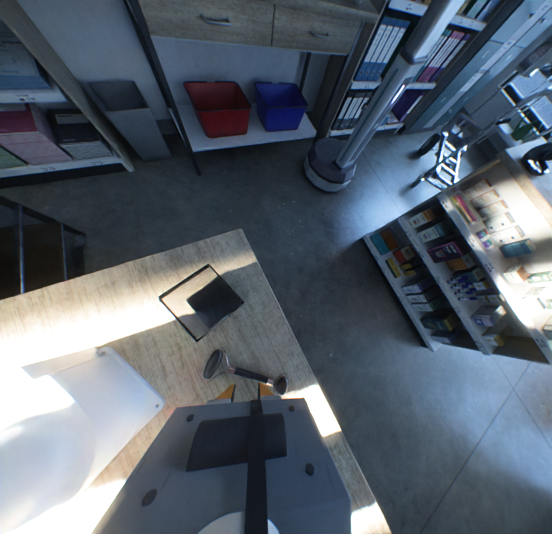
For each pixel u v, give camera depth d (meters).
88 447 0.145
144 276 0.253
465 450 1.316
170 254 0.271
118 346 0.224
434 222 1.270
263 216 1.399
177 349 0.240
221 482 0.092
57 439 0.138
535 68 1.927
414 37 0.754
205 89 1.110
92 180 1.134
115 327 0.229
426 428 1.281
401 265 1.460
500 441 1.419
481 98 2.615
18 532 0.125
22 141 0.846
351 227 1.616
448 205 0.971
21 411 0.140
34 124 0.842
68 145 0.934
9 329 0.203
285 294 1.272
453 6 0.675
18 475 0.113
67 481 0.137
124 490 0.086
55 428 0.141
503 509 1.270
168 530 0.073
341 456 0.258
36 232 0.855
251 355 0.263
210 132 1.160
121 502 0.082
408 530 1.073
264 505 0.077
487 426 1.425
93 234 1.054
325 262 1.437
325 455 0.111
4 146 0.836
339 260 1.480
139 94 1.069
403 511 1.094
